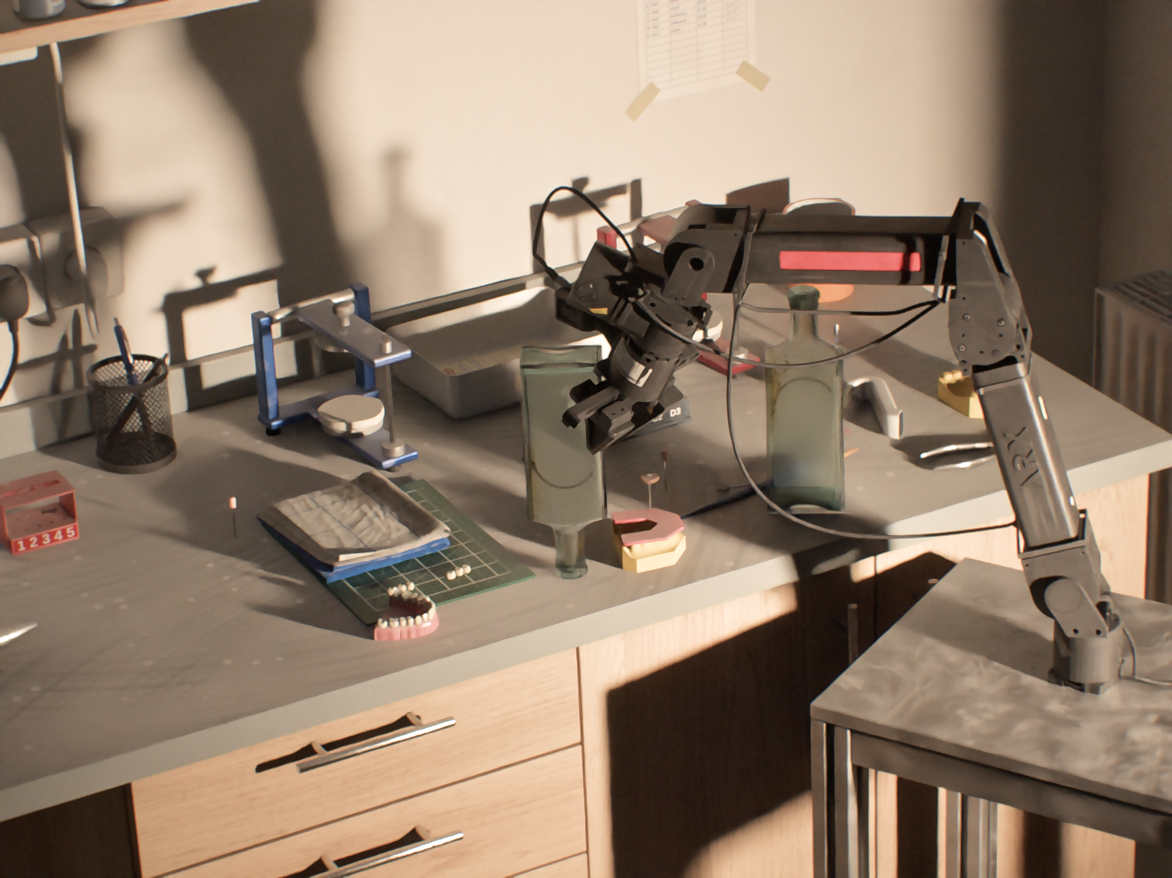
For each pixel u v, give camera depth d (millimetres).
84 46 3405
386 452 3433
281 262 3605
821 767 3124
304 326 3648
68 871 3290
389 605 3183
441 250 3695
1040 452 3002
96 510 3400
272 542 3323
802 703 3373
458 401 3535
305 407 3547
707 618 3274
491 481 3421
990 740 3030
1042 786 3001
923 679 3131
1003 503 3361
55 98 3411
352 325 3453
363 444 3463
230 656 3124
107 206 3483
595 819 3302
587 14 3672
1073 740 3024
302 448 3506
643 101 3746
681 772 3332
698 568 3237
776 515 3328
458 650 3116
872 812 3474
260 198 3565
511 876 3280
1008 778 3017
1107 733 3032
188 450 3514
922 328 3706
